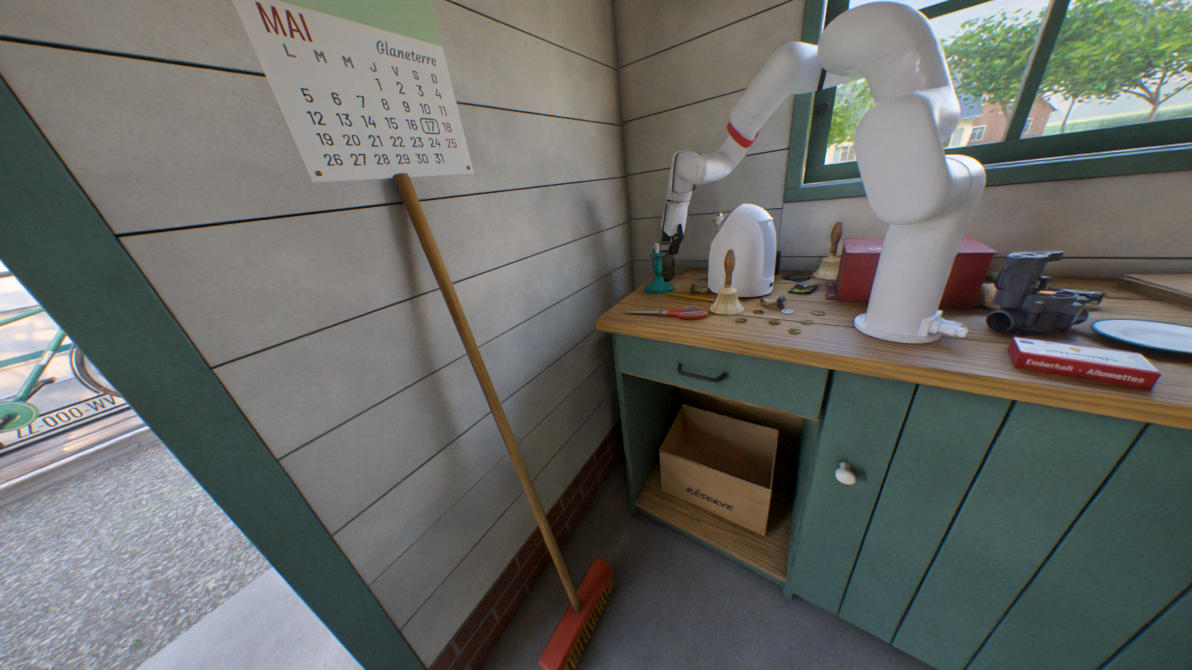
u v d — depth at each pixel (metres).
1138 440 0.425
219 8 0.380
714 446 1.333
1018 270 0.528
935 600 0.666
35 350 2.059
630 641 0.903
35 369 1.876
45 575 1.359
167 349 0.375
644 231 1.279
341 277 0.514
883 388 0.568
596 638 0.919
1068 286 0.682
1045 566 0.536
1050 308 0.518
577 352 1.105
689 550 1.100
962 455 0.541
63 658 1.062
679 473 1.128
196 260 0.389
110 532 1.525
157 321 0.367
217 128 0.390
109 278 0.338
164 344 0.373
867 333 0.614
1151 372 0.399
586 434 1.227
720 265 0.875
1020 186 0.713
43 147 0.301
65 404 2.168
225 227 0.405
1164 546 0.449
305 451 0.503
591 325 1.161
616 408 1.418
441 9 0.590
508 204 0.776
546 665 0.819
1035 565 0.543
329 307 0.506
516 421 0.894
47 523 1.635
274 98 0.427
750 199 1.024
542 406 0.982
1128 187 0.639
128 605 1.194
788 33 0.826
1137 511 0.450
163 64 0.353
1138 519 0.453
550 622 0.969
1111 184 0.648
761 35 0.857
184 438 0.395
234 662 0.984
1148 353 0.465
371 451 0.585
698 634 0.897
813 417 0.660
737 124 0.724
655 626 0.926
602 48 1.010
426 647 0.737
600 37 0.994
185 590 1.217
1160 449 0.416
